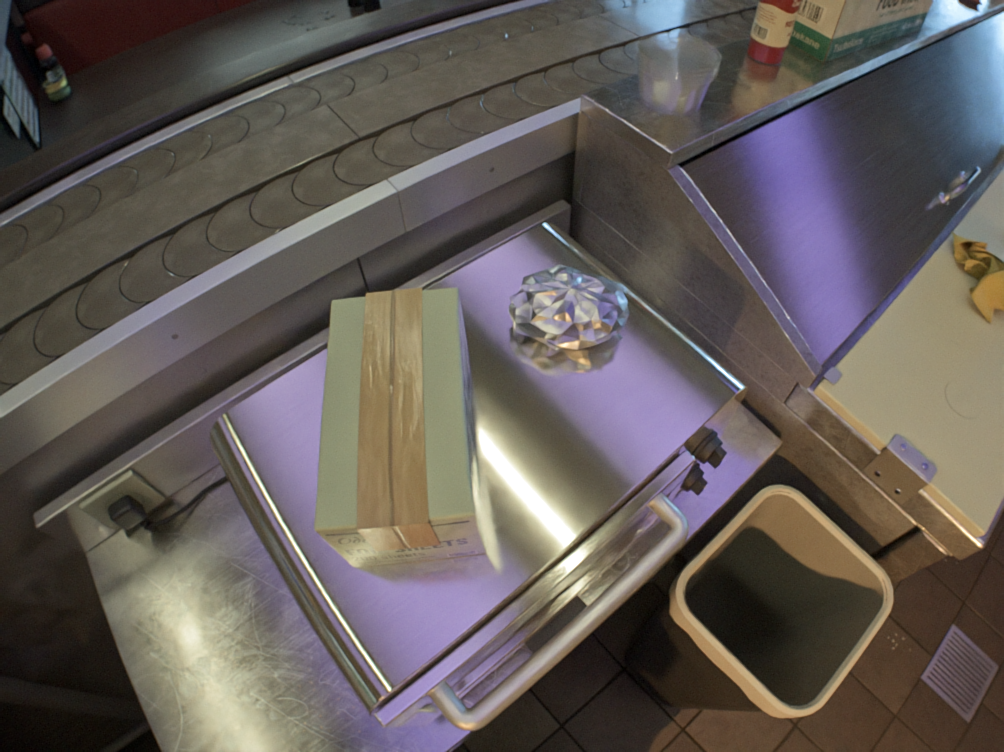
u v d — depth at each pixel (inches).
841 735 47.04
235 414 18.86
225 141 28.14
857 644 25.54
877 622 26.05
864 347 29.56
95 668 29.94
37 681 25.98
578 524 17.94
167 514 24.76
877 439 26.28
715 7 44.08
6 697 20.79
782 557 33.98
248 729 19.61
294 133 28.57
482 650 16.03
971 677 50.41
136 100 51.80
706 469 29.66
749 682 24.21
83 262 21.86
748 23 43.05
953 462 25.61
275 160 27.05
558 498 18.41
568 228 36.73
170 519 24.08
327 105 30.76
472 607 16.00
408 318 17.58
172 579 22.89
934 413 27.32
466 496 14.35
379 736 20.42
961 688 50.03
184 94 29.74
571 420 20.21
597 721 47.15
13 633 22.70
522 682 15.73
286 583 16.26
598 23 39.50
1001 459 25.89
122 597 21.85
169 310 20.77
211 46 59.63
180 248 23.08
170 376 23.11
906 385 28.26
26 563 21.46
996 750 45.45
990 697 48.99
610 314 21.34
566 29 38.38
